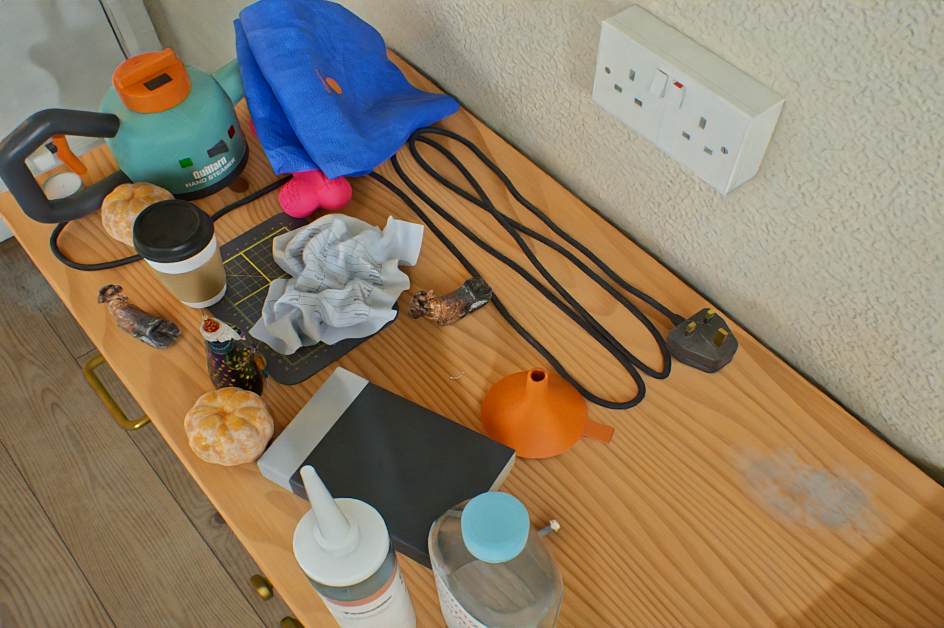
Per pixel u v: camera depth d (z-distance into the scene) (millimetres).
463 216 893
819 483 723
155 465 1663
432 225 880
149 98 829
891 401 742
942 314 641
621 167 849
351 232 865
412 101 945
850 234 666
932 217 597
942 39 516
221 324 715
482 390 781
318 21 912
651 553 696
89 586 1538
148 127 844
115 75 823
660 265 853
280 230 886
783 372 783
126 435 1700
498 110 970
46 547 1579
